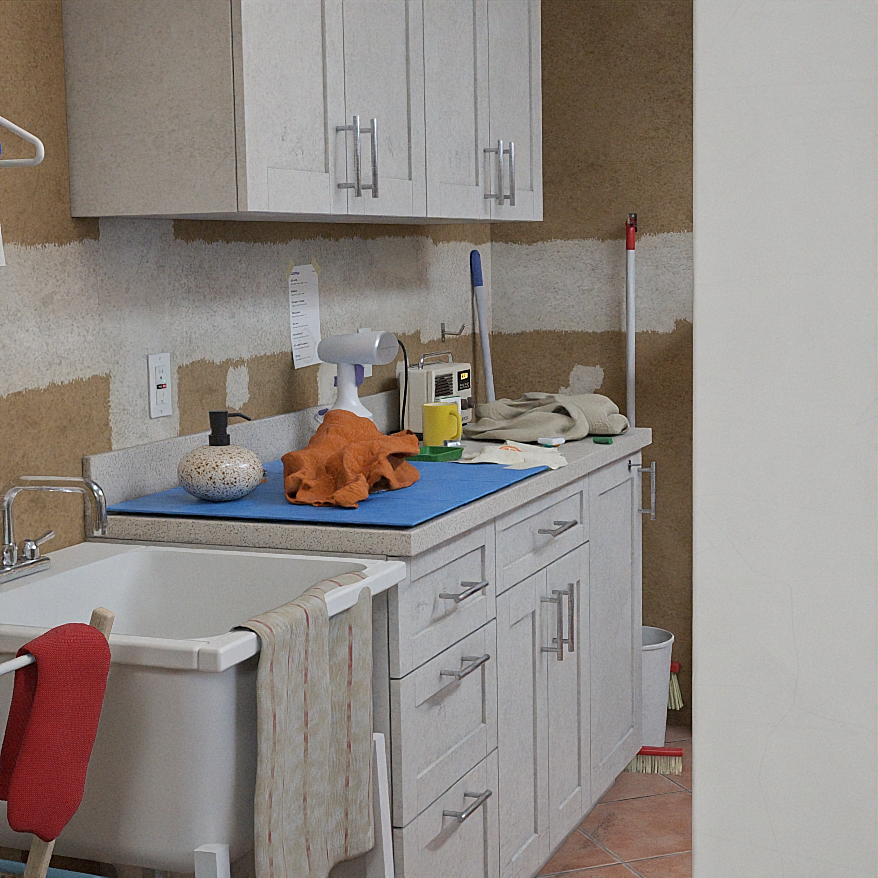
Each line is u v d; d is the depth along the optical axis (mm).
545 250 4450
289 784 2121
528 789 3151
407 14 3090
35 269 2551
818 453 209
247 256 3198
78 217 2656
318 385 3513
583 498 3420
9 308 2492
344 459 2708
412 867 2580
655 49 4269
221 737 2015
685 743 4310
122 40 2561
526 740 3131
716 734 221
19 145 2504
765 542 214
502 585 2949
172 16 2522
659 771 4071
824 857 215
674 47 4250
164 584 2584
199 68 2515
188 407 3002
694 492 219
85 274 2680
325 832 2201
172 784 2018
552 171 4416
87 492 2304
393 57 3045
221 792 2028
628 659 3837
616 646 3732
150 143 2564
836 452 208
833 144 204
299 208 2680
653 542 4433
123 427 2800
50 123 2577
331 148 2787
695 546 220
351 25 2849
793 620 214
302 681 2137
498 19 3556
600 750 3630
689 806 3824
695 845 225
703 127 213
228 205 2525
